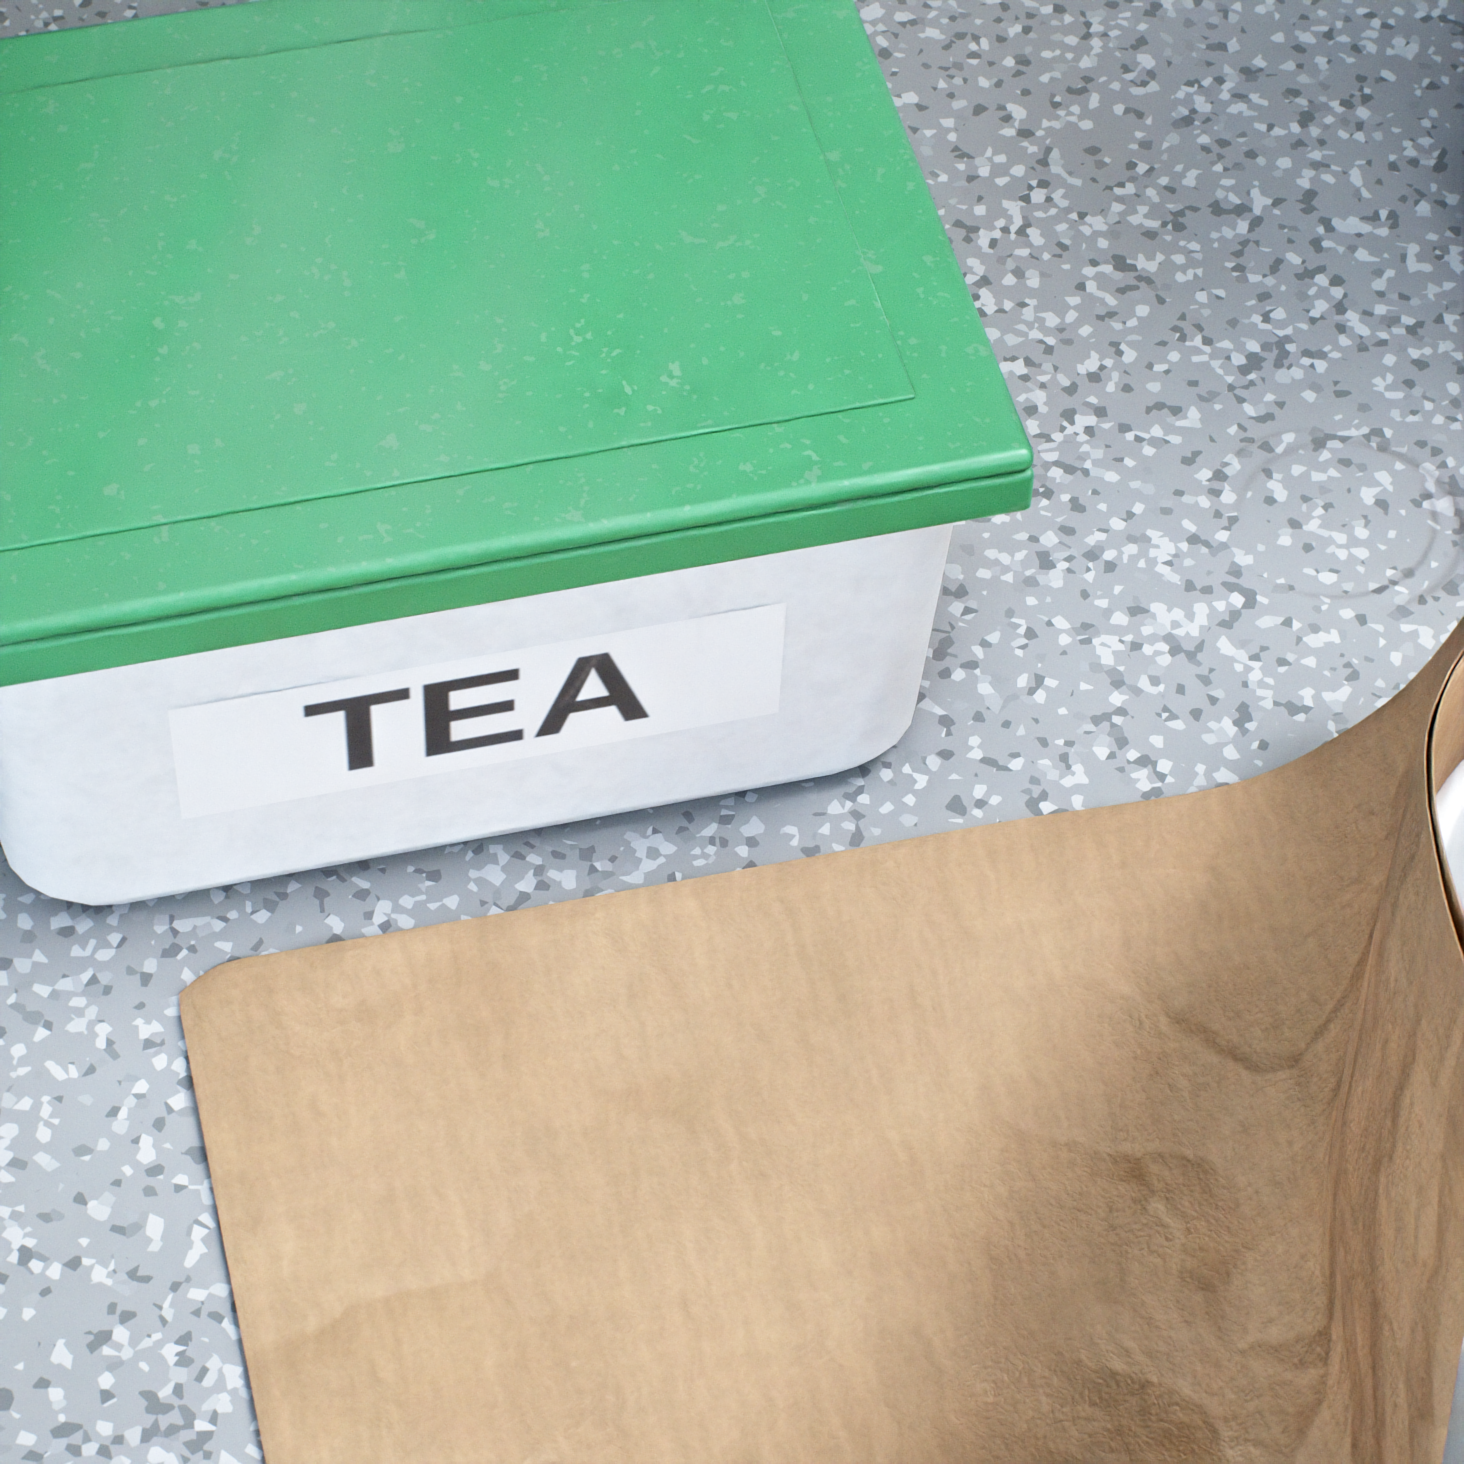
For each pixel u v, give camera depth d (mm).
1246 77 744
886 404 583
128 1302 581
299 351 585
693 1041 609
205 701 583
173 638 562
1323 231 720
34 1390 571
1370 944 599
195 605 559
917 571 601
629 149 613
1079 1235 589
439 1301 580
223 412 578
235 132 613
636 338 588
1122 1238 589
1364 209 724
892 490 576
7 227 599
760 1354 576
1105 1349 578
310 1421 567
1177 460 686
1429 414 693
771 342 589
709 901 624
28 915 622
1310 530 677
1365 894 610
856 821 637
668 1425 569
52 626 555
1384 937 523
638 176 609
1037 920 624
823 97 622
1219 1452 568
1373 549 674
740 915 623
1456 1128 477
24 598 557
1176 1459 568
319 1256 584
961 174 727
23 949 618
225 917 623
